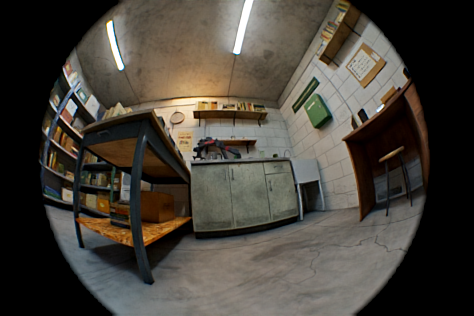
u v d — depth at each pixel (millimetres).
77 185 291
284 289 257
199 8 680
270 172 1492
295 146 2342
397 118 294
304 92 1813
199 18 865
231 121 2389
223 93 2538
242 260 609
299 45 1323
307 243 641
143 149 478
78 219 207
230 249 825
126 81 1502
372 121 453
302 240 726
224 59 1715
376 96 532
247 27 1110
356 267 160
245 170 1448
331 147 1436
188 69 1794
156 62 1430
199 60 1657
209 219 1191
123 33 508
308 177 1578
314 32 945
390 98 212
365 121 539
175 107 2311
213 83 2232
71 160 758
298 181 1531
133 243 309
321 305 91
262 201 1351
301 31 1020
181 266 502
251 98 2746
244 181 1400
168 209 1137
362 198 596
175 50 1336
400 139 309
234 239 1099
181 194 1768
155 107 2239
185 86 2171
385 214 324
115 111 552
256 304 203
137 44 899
